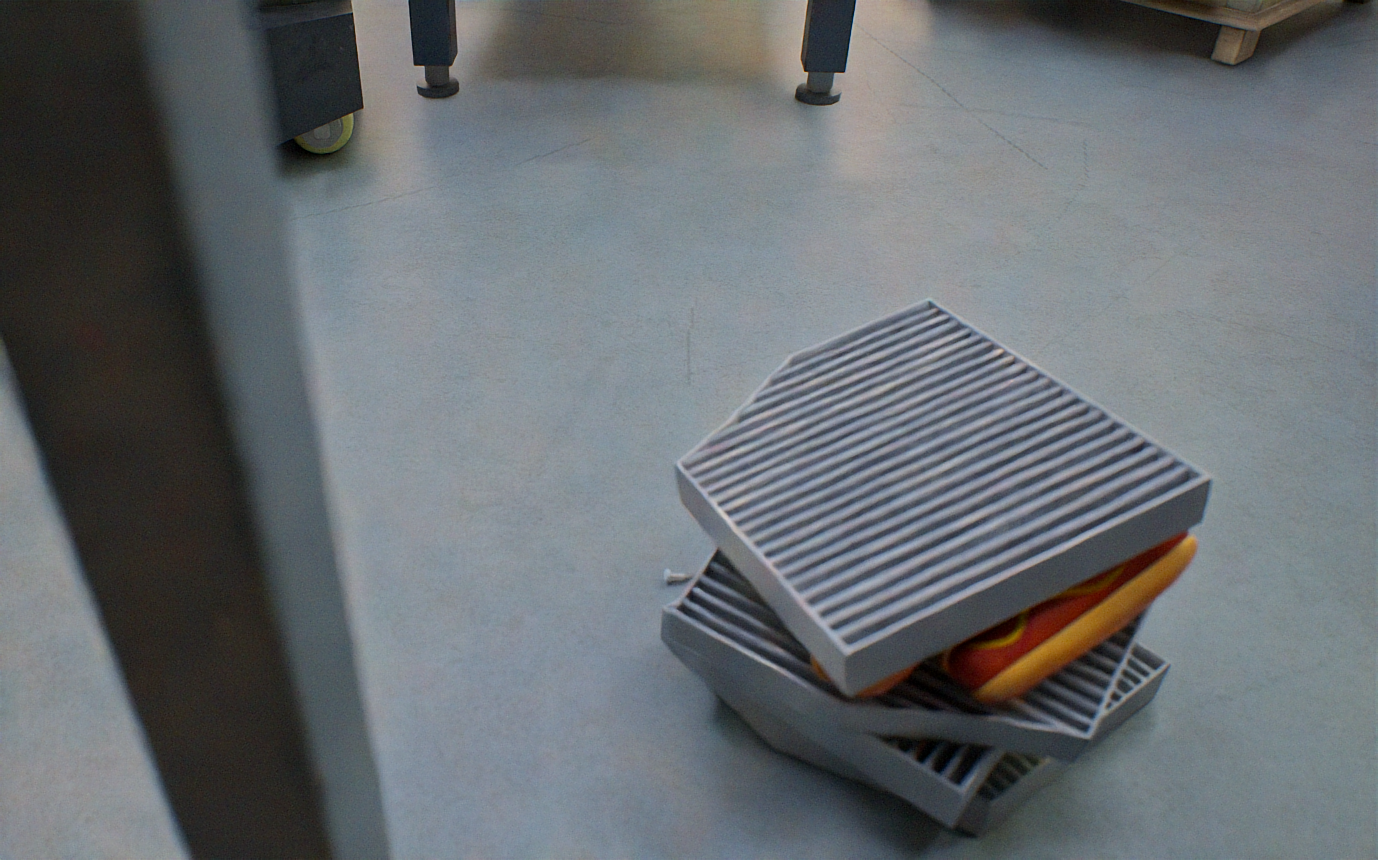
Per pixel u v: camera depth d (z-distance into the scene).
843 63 1.316
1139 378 0.873
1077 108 1.325
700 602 0.577
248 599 0.208
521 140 1.284
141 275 0.165
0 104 0.151
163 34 0.146
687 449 0.815
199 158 0.160
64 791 0.591
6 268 0.168
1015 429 0.557
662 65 1.477
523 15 1.669
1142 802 0.569
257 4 1.162
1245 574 0.698
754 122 1.311
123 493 0.194
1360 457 0.788
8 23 0.144
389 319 0.972
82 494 0.196
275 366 0.199
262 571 0.203
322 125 1.191
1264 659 0.642
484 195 1.168
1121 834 0.555
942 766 0.544
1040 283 0.995
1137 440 0.528
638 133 1.292
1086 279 0.999
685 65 1.474
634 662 0.654
